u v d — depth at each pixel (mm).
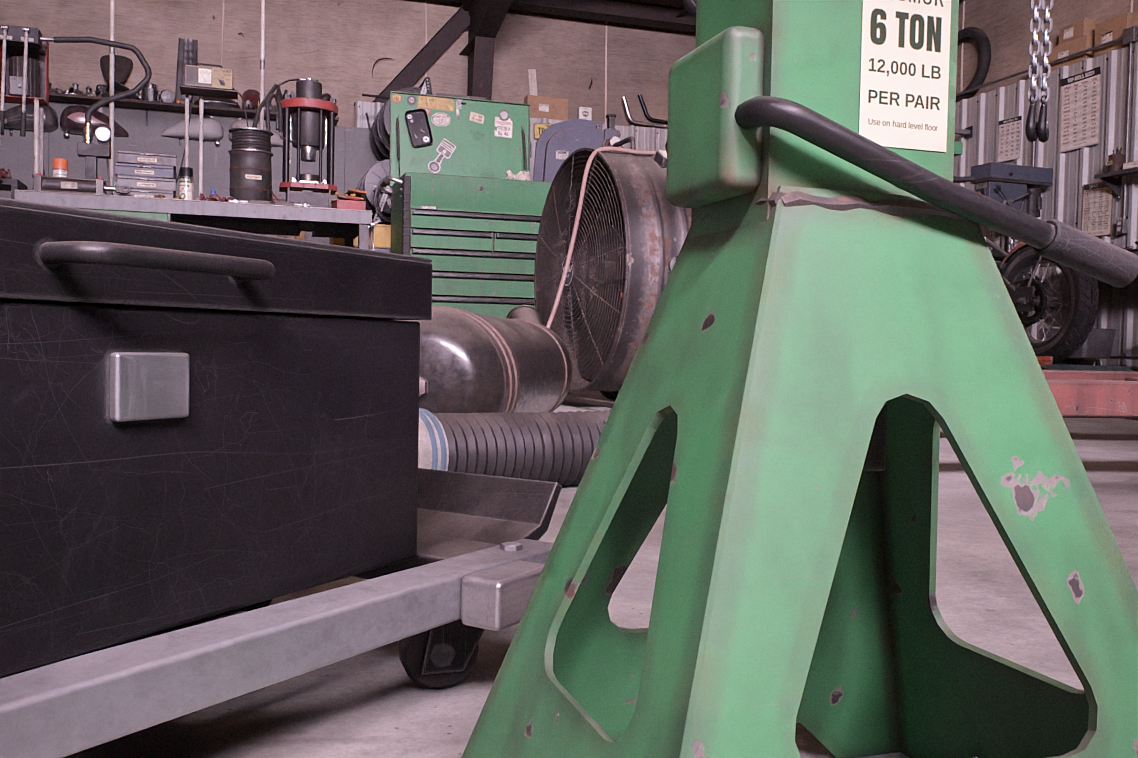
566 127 6557
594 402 3575
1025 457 384
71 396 427
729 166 381
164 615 473
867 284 381
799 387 361
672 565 362
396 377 620
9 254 398
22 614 411
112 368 440
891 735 581
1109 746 364
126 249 410
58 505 423
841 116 388
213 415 495
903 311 383
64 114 8469
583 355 3897
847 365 369
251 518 519
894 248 389
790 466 352
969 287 395
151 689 429
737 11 405
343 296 570
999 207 391
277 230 5882
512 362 1985
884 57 393
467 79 9844
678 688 330
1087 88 7576
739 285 385
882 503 525
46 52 4988
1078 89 7657
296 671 498
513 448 1532
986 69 8744
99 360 438
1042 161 8036
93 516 438
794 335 366
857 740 574
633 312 3364
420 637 671
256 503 522
